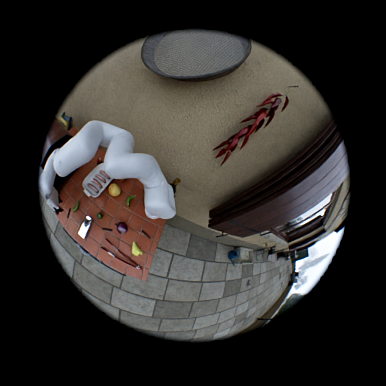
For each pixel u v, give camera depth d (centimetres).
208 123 39.2
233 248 188.0
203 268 131.1
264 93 21.8
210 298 96.9
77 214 29.8
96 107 31.1
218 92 27.9
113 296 35.8
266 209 40.9
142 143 52.4
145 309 45.6
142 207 62.6
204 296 96.7
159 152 55.5
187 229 143.9
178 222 129.1
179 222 128.2
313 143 19.3
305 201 31.2
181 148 51.3
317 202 29.0
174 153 54.4
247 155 45.9
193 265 126.8
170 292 82.8
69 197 28.4
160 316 44.9
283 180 35.4
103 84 19.2
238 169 53.3
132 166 19.5
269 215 44.9
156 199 30.7
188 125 41.5
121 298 40.9
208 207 87.0
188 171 62.1
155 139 49.5
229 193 68.9
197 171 60.7
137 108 36.3
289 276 310.4
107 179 54.1
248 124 34.8
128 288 58.4
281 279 230.5
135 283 68.9
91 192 42.5
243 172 53.9
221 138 43.1
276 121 28.6
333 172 12.4
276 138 34.3
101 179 49.4
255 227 59.0
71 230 21.9
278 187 34.7
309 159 22.7
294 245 166.8
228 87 25.2
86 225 30.6
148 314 40.3
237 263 157.6
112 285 47.7
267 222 51.7
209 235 147.8
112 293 38.6
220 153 45.8
